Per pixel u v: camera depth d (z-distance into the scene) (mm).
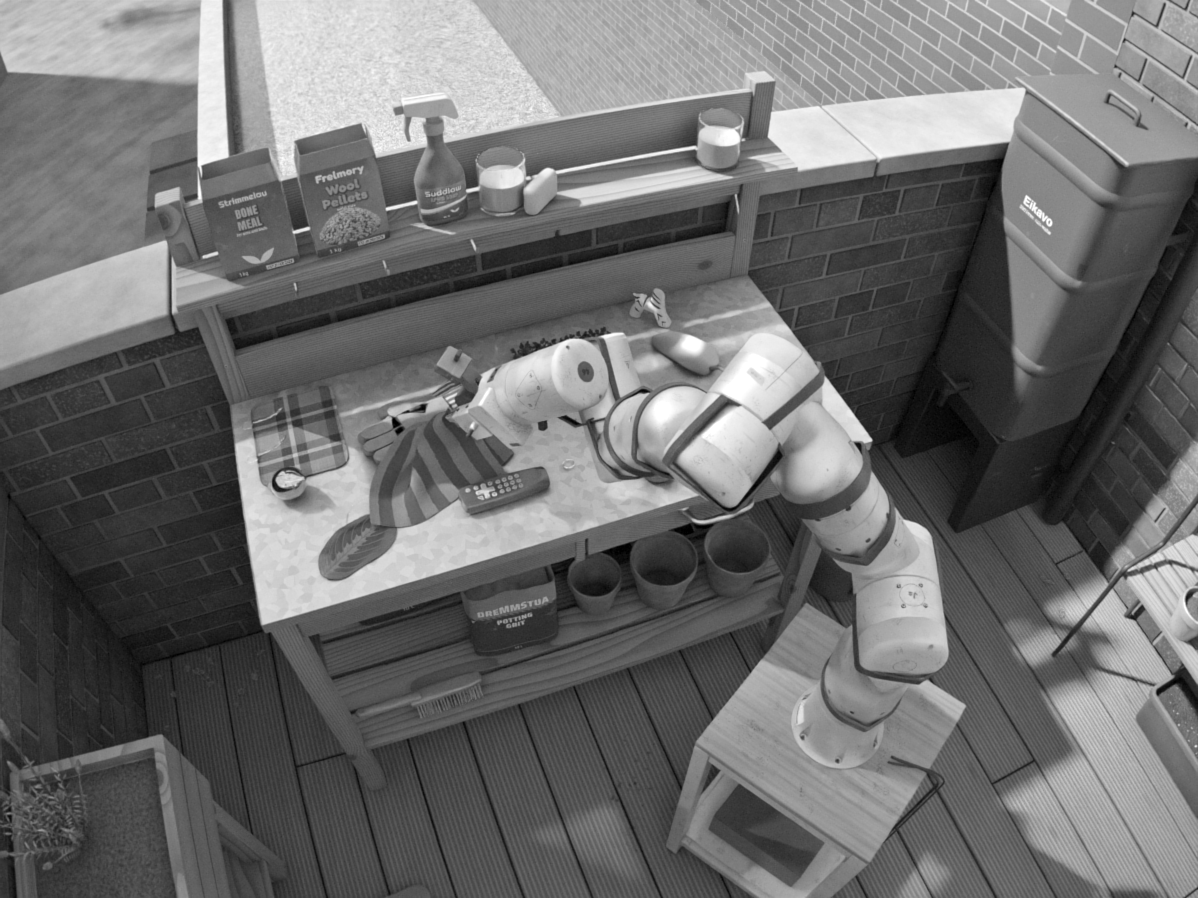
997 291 2052
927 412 2524
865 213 1944
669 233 1790
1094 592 2376
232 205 1230
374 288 1623
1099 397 2265
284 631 1405
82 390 1514
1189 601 1775
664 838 1956
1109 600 2357
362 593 1359
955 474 2660
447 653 1989
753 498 1587
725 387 937
